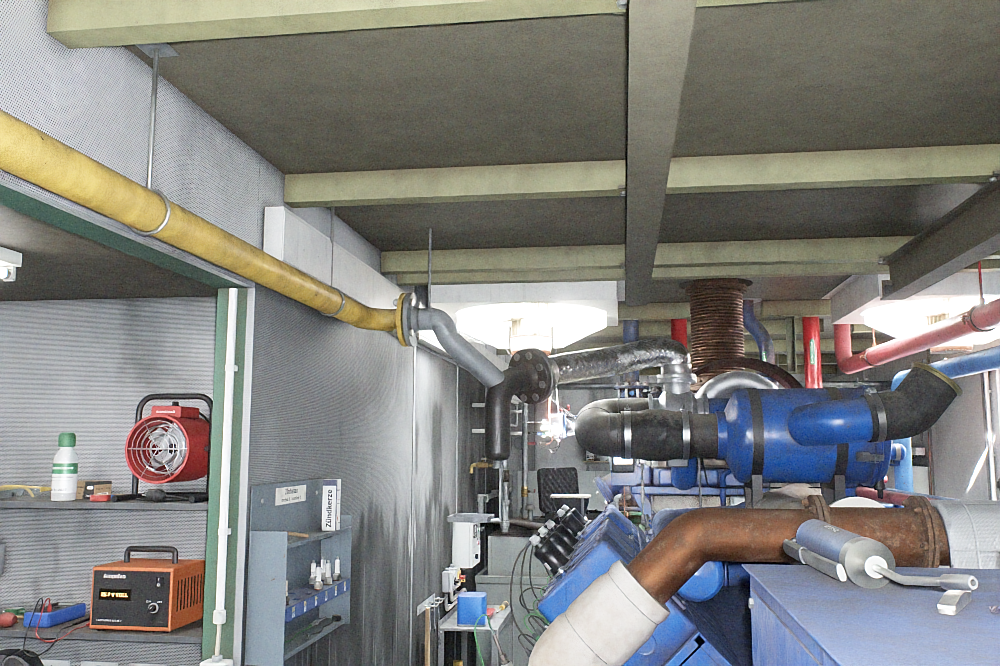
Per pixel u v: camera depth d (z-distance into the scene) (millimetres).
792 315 4375
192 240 1689
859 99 1854
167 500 2640
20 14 1335
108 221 1556
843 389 2951
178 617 2547
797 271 3325
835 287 4050
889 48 1616
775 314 4402
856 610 880
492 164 2289
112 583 2542
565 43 1599
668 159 1585
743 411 2898
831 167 2170
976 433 4773
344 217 2824
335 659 2731
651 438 2980
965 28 1538
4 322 2981
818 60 1667
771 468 2884
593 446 3053
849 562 1020
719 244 3141
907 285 2821
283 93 1829
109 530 2833
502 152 2195
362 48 1621
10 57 1311
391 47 1617
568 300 3600
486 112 1931
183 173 1827
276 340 2304
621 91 1815
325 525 2541
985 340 3791
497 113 1937
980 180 2158
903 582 896
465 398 5047
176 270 1962
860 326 5010
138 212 1497
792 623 906
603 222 2881
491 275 3492
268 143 2132
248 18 1346
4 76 1298
